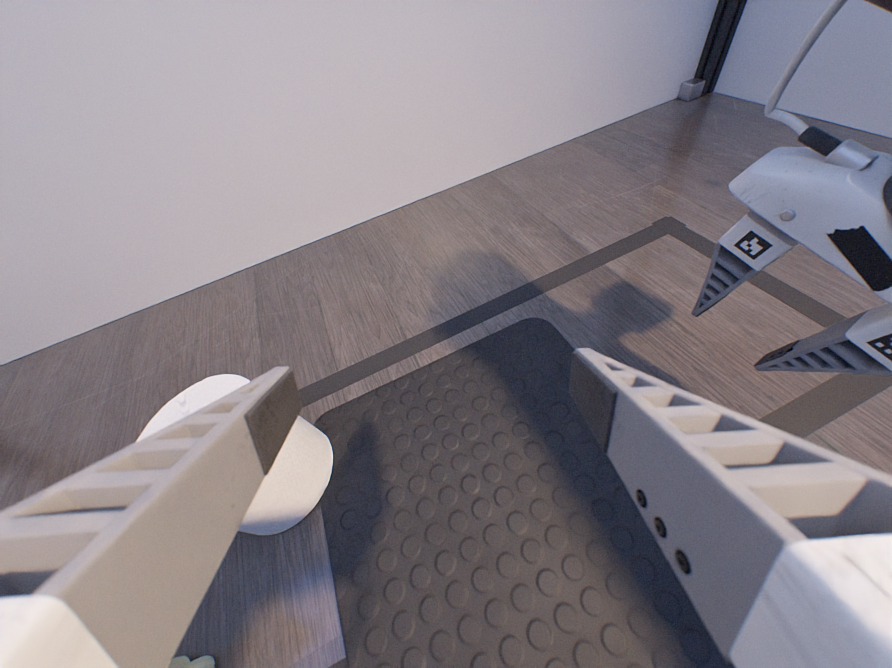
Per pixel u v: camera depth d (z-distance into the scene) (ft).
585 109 1.985
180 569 0.187
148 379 1.426
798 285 1.175
